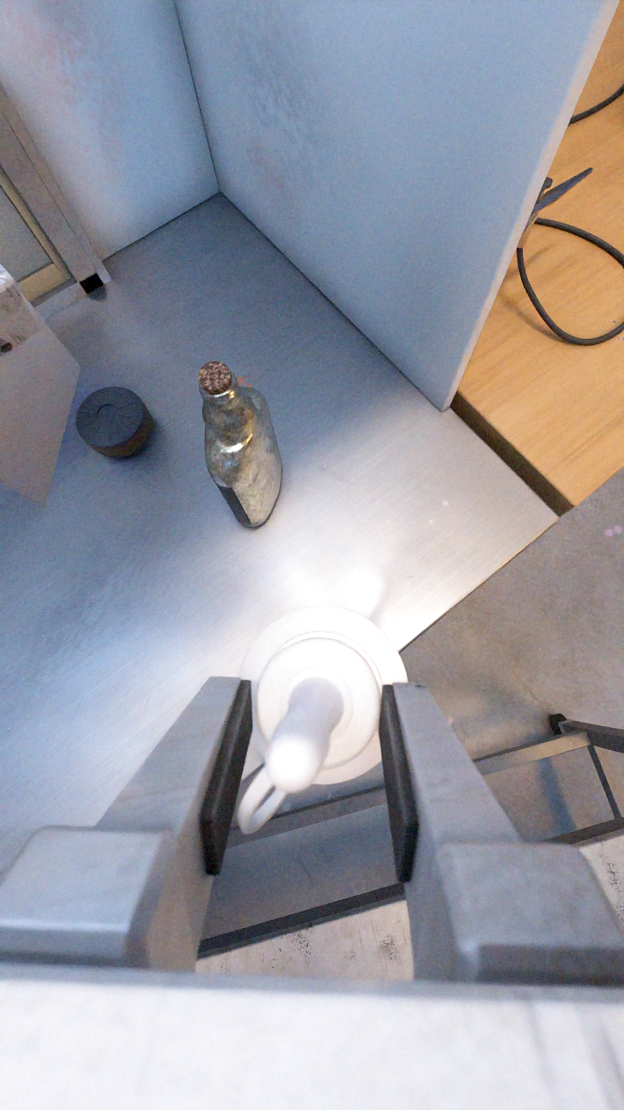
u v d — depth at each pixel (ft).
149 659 1.442
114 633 1.468
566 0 0.672
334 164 1.297
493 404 1.659
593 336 1.728
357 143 1.178
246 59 1.320
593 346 1.716
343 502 1.570
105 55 1.416
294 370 1.724
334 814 3.327
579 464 1.584
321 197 1.439
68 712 1.404
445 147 0.982
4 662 1.452
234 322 1.794
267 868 3.838
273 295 1.825
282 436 1.648
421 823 0.197
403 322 1.499
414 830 0.202
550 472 1.579
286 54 1.184
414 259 1.274
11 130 1.331
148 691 1.415
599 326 1.740
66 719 1.399
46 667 1.444
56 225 1.593
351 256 1.505
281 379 1.715
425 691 0.283
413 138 1.033
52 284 1.769
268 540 1.540
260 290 1.834
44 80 1.373
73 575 1.526
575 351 1.712
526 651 4.267
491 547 1.511
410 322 1.468
